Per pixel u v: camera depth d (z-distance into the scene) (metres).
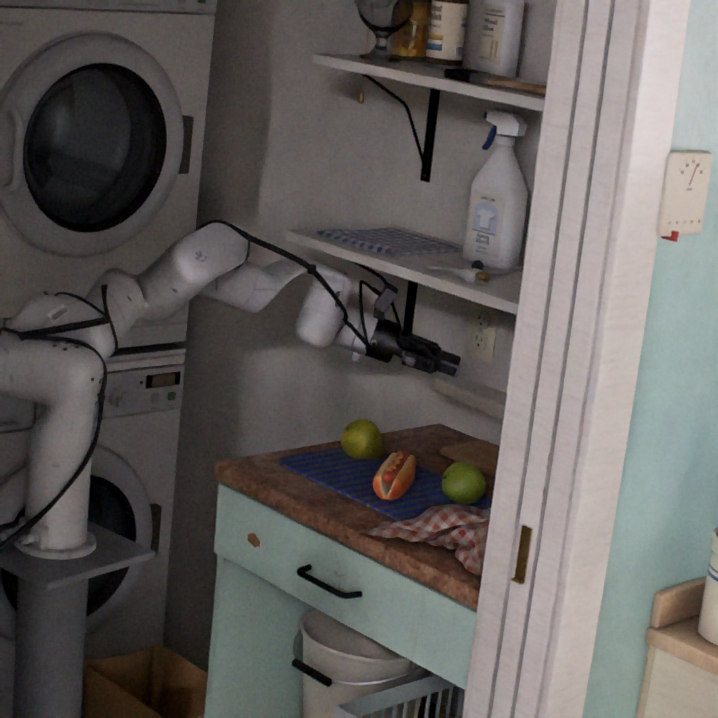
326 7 3.272
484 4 2.868
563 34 2.116
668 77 2.078
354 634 3.032
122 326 2.538
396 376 3.222
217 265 2.652
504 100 2.630
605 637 2.331
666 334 2.241
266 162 3.451
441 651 2.427
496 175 2.852
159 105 3.375
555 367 2.181
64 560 2.460
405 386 3.206
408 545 2.505
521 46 2.908
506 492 2.266
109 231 3.368
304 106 3.348
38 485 2.451
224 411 3.634
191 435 3.732
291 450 2.887
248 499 2.732
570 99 2.119
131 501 3.588
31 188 3.237
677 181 2.131
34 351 2.422
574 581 2.217
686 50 2.115
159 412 3.633
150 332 3.562
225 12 3.507
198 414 3.705
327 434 3.388
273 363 3.494
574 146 2.121
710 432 2.378
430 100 3.081
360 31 3.207
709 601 2.354
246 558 2.750
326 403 3.381
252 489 2.718
